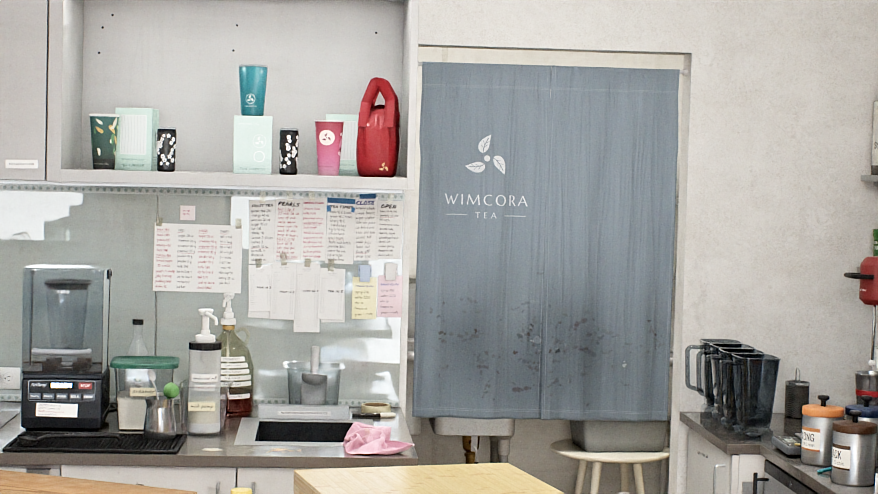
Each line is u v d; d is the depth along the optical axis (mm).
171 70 5124
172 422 4491
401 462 4352
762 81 5282
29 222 5127
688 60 5305
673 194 5329
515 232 5312
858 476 4116
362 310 5215
